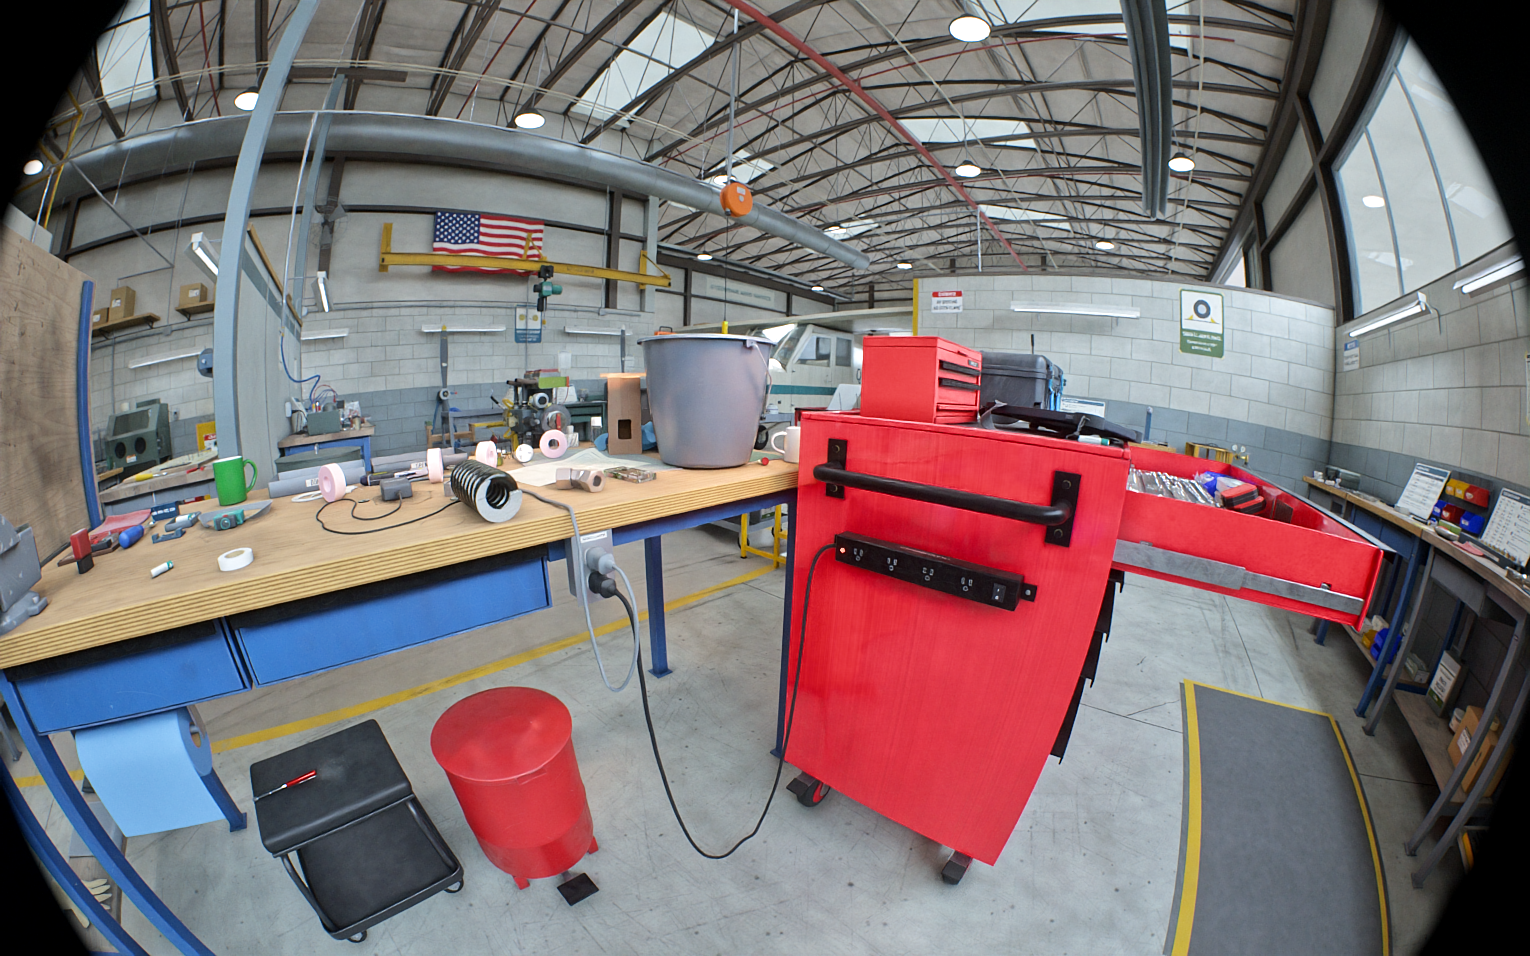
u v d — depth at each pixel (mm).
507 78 4615
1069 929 630
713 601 2409
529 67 4223
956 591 713
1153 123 2764
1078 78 3606
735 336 887
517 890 778
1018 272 3949
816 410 4284
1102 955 530
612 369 7727
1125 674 1594
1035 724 668
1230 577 475
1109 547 566
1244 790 798
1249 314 2463
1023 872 827
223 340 1016
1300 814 582
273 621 383
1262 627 1721
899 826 1041
